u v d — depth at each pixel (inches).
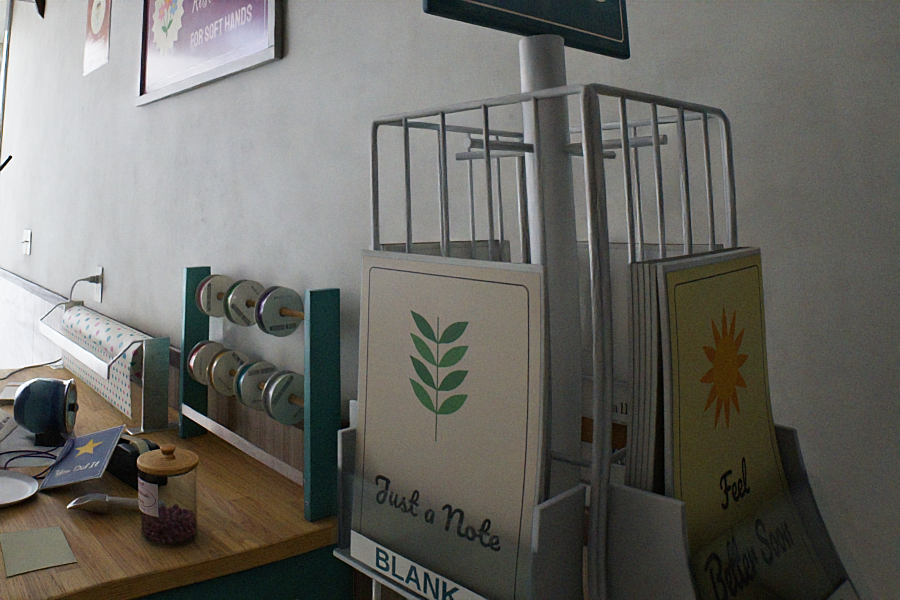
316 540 36.53
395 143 39.79
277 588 34.96
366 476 13.39
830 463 20.16
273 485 43.42
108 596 29.24
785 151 22.37
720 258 11.86
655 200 26.50
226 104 59.20
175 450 37.38
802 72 22.08
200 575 32.15
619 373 16.25
